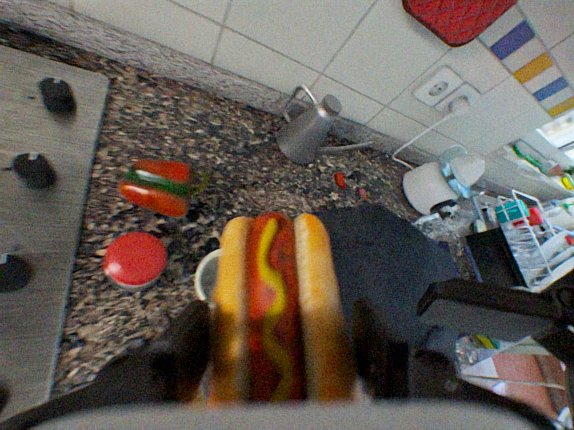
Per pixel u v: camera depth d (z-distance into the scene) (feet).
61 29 1.178
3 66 1.047
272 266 0.358
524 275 3.378
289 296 0.352
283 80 1.680
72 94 1.087
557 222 4.435
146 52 1.336
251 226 0.419
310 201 1.740
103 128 1.195
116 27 1.248
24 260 0.838
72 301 0.913
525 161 3.183
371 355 0.306
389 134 2.363
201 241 1.247
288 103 1.694
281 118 1.901
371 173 2.269
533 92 2.044
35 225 0.920
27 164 0.900
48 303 0.863
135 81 1.375
